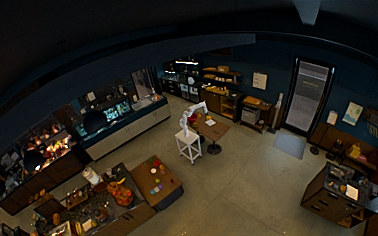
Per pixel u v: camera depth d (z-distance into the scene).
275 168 2.539
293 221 1.442
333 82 1.780
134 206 1.520
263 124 3.374
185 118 2.615
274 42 2.511
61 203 1.341
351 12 0.286
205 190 2.467
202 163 3.079
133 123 3.924
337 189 0.957
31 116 0.252
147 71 6.364
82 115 3.049
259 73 3.251
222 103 4.364
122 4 0.615
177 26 2.485
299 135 3.160
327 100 2.044
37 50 0.543
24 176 1.636
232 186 2.436
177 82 5.806
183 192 2.373
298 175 2.196
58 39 0.654
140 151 3.669
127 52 0.458
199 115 3.421
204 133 2.907
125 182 1.871
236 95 3.913
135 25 1.510
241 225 1.713
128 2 0.616
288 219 1.516
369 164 1.068
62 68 3.417
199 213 2.058
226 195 2.292
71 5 0.326
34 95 0.248
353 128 1.593
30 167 0.662
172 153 3.482
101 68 0.410
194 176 2.799
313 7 0.327
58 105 0.329
